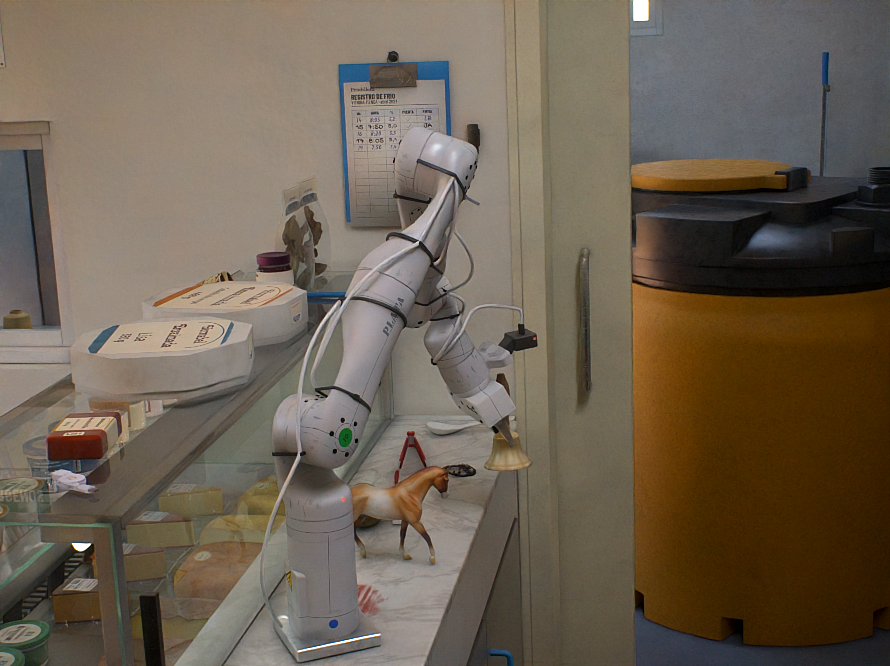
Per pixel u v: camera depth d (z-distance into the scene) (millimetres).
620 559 3189
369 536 2318
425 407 2992
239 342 2013
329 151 2897
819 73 5905
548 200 2941
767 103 5968
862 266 3627
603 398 3108
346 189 2898
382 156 2869
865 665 3714
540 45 2778
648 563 3992
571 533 3194
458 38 2800
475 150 1978
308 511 1859
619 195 2999
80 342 2049
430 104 2830
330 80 2863
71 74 2951
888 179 3749
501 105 2817
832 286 3649
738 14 5904
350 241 2934
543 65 2838
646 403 3888
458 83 2821
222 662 1878
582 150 2990
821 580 3792
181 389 1957
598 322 3071
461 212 2881
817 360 3651
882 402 3730
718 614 3868
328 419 1824
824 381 3665
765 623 3828
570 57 2949
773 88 5949
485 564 2526
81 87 2954
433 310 2224
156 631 1602
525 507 3000
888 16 5807
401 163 1960
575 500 3174
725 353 3693
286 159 2916
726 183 3913
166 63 2912
